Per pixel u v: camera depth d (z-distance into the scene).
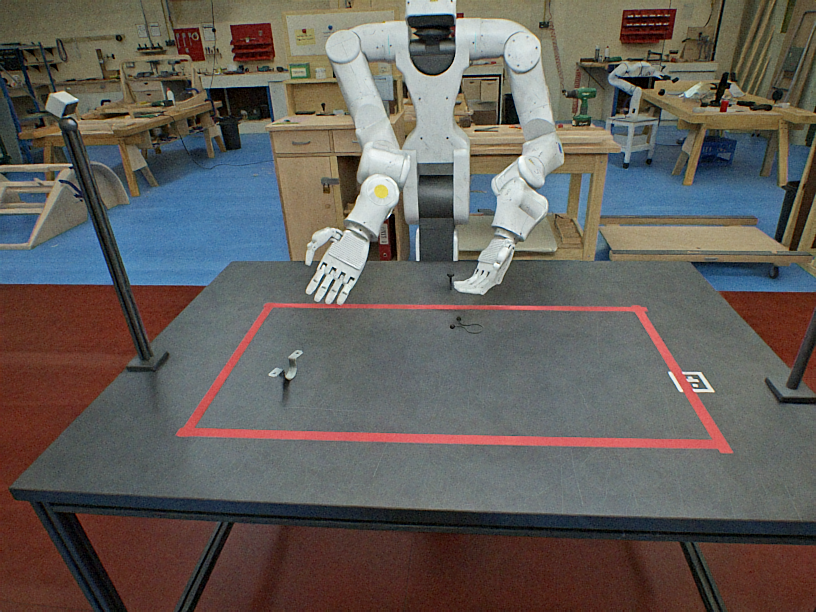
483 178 5.379
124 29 8.474
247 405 0.915
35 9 8.710
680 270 1.348
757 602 1.371
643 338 1.064
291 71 3.033
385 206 1.009
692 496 0.705
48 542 1.615
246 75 7.969
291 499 0.726
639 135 5.532
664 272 1.341
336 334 1.121
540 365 0.993
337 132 2.814
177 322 1.193
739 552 1.506
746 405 0.867
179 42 8.486
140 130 5.158
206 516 0.765
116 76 8.513
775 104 5.020
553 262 1.421
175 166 6.452
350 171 3.267
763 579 1.427
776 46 6.831
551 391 0.921
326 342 1.093
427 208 1.556
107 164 6.745
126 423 0.882
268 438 0.838
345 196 3.148
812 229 3.172
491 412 0.877
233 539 1.611
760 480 0.724
